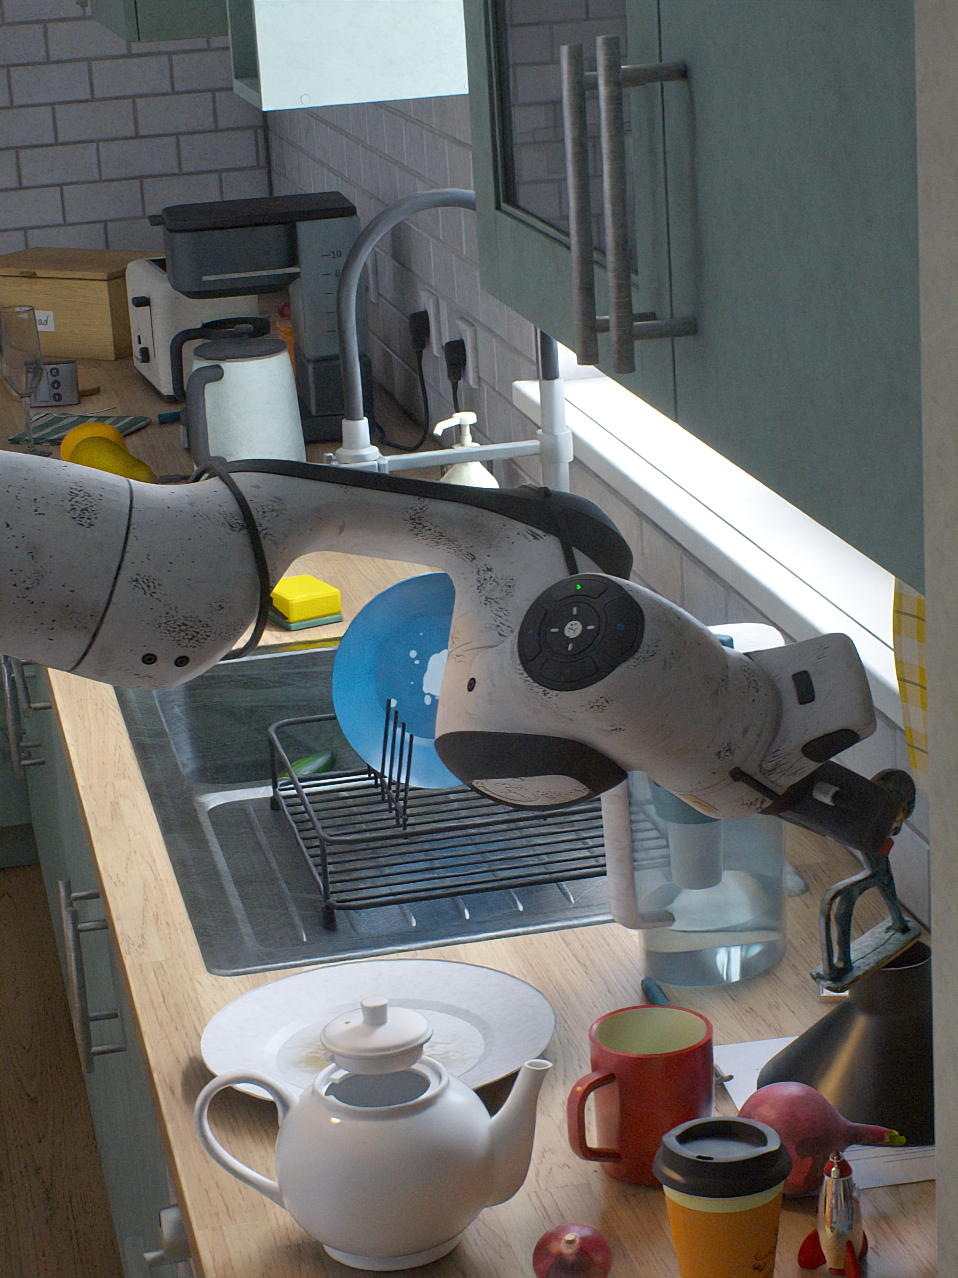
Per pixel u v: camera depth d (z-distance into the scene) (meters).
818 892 2.334
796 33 1.236
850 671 1.601
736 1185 1.634
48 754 3.839
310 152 4.883
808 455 1.291
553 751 1.564
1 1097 4.188
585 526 1.628
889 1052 1.924
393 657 2.560
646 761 1.566
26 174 5.312
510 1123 1.777
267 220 3.986
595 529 1.630
